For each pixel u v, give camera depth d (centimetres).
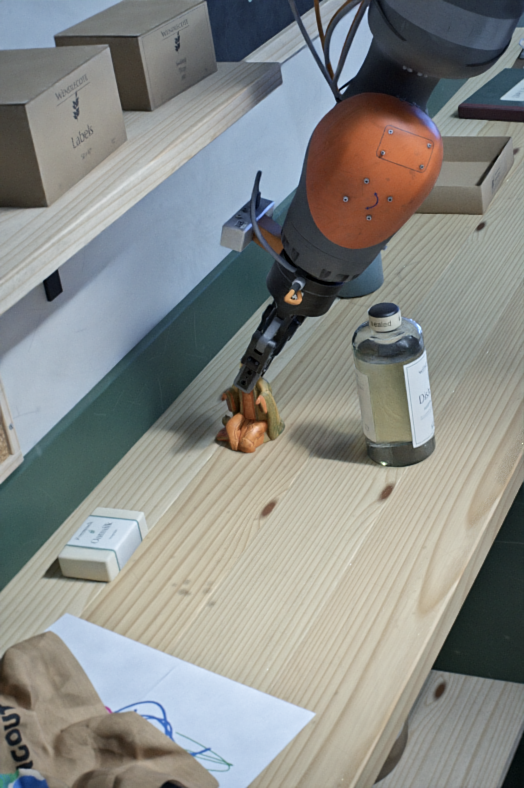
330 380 171.6
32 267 108.1
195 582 139.0
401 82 147.0
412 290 190.6
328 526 144.9
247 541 144.2
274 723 120.0
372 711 120.0
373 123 137.5
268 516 147.8
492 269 193.4
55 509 148.9
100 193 118.2
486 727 172.6
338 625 130.7
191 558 142.6
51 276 148.0
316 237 144.7
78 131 121.0
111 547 141.1
